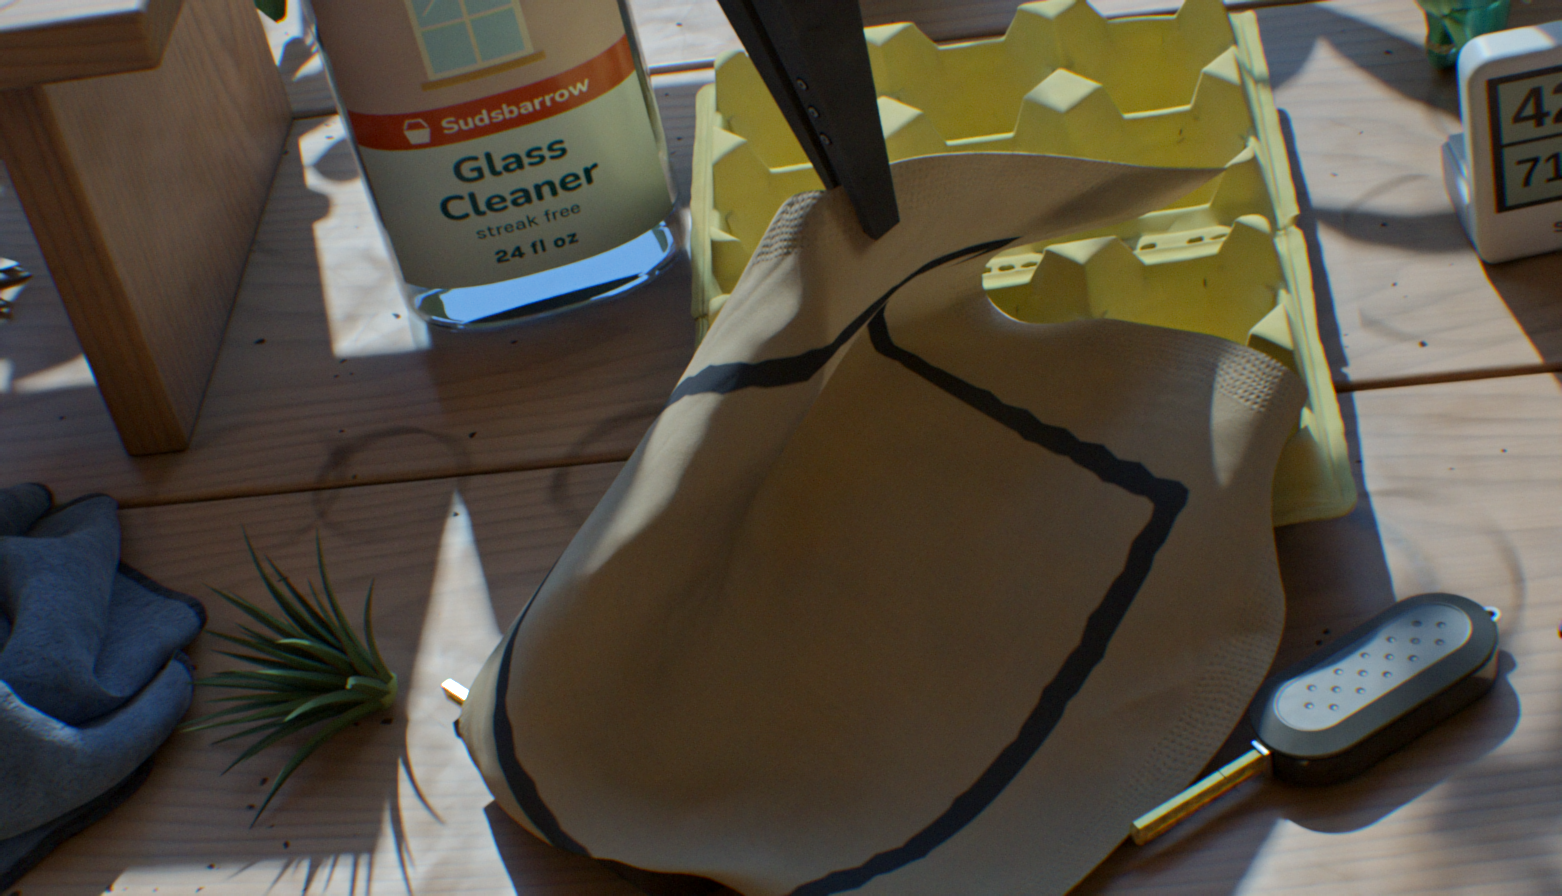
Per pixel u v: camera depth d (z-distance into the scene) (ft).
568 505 2.923
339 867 2.635
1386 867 2.427
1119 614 2.558
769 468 2.512
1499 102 2.800
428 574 2.888
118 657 2.815
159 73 3.097
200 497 3.040
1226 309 2.864
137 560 2.980
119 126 2.982
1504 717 2.517
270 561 2.787
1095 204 2.633
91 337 2.995
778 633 2.640
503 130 2.973
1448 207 3.007
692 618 2.564
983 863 2.491
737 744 2.590
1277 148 2.969
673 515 2.466
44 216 2.900
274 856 2.658
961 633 2.598
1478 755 2.493
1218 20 3.114
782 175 3.074
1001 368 2.737
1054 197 2.585
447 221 3.034
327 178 3.395
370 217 3.325
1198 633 2.539
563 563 2.527
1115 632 2.559
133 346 2.999
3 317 3.320
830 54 2.268
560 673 2.513
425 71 2.919
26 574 2.815
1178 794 2.497
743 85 3.178
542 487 2.949
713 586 2.574
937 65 3.177
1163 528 2.549
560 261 3.079
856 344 2.756
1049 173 2.542
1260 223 2.810
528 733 2.521
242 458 3.065
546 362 3.086
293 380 3.141
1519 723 2.509
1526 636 2.578
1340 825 2.467
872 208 2.390
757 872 2.462
